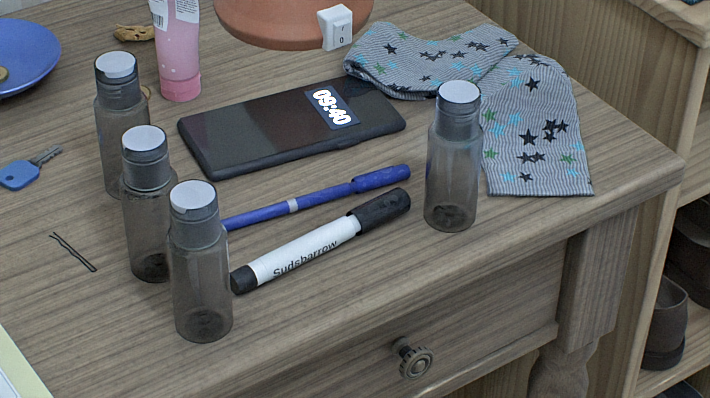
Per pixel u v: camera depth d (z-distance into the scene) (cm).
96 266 77.6
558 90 86.5
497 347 92.2
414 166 85.7
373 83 91.6
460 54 93.6
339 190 82.3
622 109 104.6
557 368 99.4
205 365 71.4
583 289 92.0
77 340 72.8
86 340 72.8
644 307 112.2
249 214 80.3
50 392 69.7
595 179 84.9
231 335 73.3
